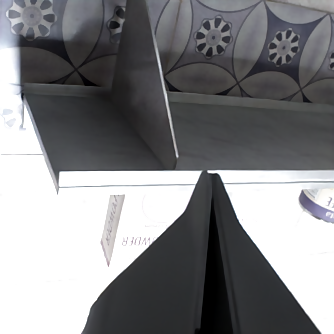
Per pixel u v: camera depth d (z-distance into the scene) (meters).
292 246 1.114
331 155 0.669
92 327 0.080
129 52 0.623
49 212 0.811
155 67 0.545
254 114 0.771
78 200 0.818
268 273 0.101
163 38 0.696
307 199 0.763
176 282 0.093
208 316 0.105
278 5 0.727
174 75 0.739
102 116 0.632
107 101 0.690
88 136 0.565
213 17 0.703
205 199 0.126
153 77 0.551
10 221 0.794
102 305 0.084
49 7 0.615
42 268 0.881
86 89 0.681
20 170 0.744
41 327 0.976
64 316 0.980
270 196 0.689
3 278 0.863
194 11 0.687
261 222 0.716
